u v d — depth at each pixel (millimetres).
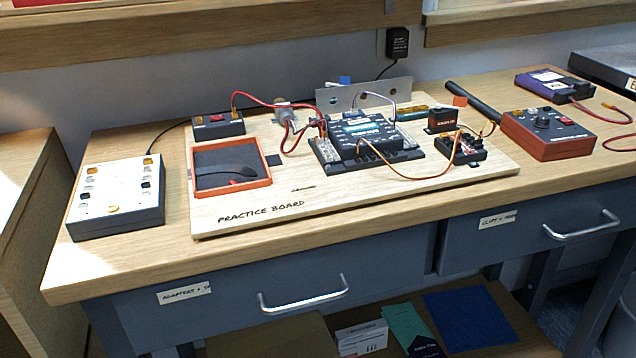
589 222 680
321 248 545
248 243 505
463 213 579
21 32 647
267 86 816
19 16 542
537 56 956
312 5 746
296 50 795
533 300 1323
